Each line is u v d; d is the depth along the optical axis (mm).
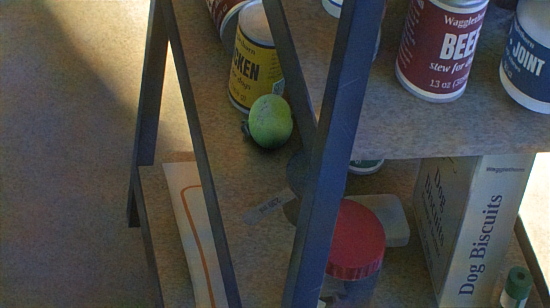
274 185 1944
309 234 1526
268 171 1959
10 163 2569
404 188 1981
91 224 2510
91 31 2822
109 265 2459
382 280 1869
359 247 1705
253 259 1855
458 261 1810
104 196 2556
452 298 1848
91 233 2497
